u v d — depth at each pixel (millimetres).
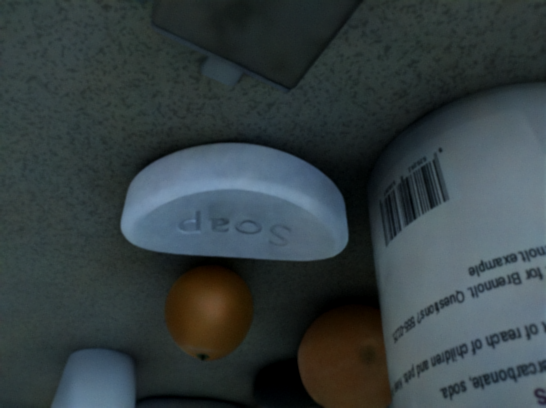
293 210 193
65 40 162
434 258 158
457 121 178
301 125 195
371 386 280
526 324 129
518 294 134
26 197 227
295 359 402
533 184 151
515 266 139
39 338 357
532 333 127
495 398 125
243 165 190
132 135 197
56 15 155
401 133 197
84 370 360
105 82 176
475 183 160
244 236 211
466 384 132
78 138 198
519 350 127
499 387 126
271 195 188
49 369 408
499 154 162
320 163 213
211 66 152
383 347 286
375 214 203
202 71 153
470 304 141
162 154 206
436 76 177
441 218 163
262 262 278
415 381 150
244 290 262
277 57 135
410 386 152
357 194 231
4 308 317
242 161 192
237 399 487
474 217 154
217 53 133
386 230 188
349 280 297
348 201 235
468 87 182
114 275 286
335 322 293
